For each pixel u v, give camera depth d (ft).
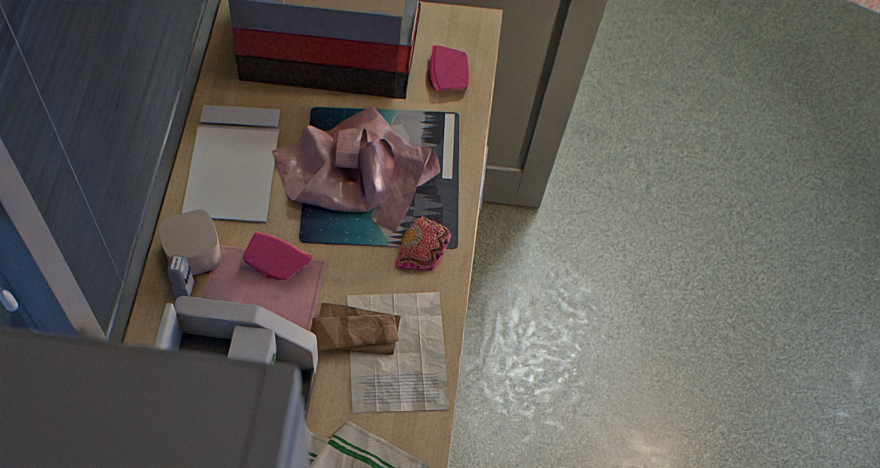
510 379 8.147
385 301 5.043
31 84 3.633
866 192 8.913
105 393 1.550
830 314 8.378
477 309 8.436
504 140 8.093
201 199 5.308
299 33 5.255
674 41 9.712
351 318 4.932
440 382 4.843
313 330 4.930
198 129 5.513
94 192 4.536
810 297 8.451
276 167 5.419
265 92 5.648
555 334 8.324
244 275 5.106
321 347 4.858
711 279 8.539
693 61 9.599
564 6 6.681
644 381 8.127
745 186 8.956
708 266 8.596
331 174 5.247
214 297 5.052
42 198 3.938
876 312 8.382
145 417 1.531
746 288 8.496
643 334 8.315
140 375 1.562
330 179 5.235
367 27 5.137
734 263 8.606
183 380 1.558
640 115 9.320
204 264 5.051
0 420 1.532
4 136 3.540
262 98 5.630
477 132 5.508
